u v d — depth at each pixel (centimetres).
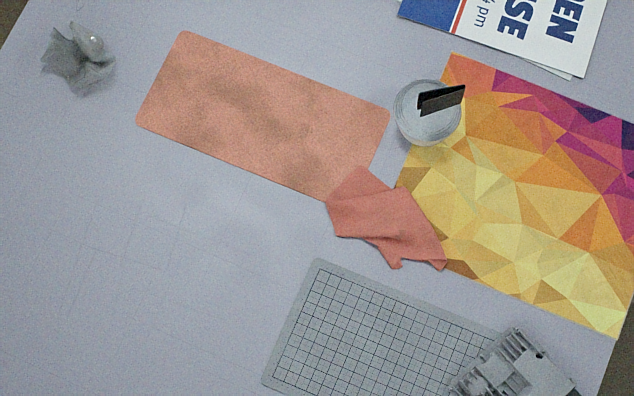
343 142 273.5
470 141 274.5
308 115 275.5
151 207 267.6
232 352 257.1
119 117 274.6
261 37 282.1
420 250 264.3
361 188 269.8
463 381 253.6
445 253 265.5
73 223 265.9
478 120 276.2
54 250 263.7
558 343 259.3
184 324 258.9
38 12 283.2
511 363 254.1
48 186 268.7
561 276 264.3
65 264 262.7
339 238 266.2
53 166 270.3
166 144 272.6
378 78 279.3
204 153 272.1
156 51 280.4
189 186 269.4
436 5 285.1
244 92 277.1
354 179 270.5
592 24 284.5
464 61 281.2
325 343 258.0
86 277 261.9
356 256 264.9
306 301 261.0
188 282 262.0
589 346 259.2
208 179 270.1
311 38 282.3
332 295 261.6
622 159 273.9
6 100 275.4
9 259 262.8
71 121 274.0
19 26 281.9
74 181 269.2
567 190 271.0
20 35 281.1
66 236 264.9
